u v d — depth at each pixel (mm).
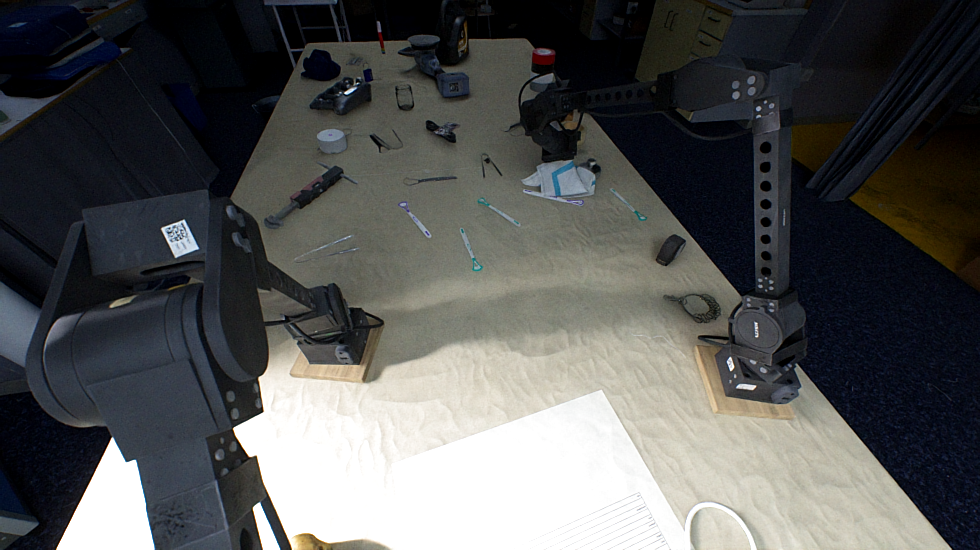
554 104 844
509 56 2002
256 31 4231
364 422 642
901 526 561
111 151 1797
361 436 626
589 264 926
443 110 1512
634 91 656
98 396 176
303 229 983
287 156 1231
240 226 260
